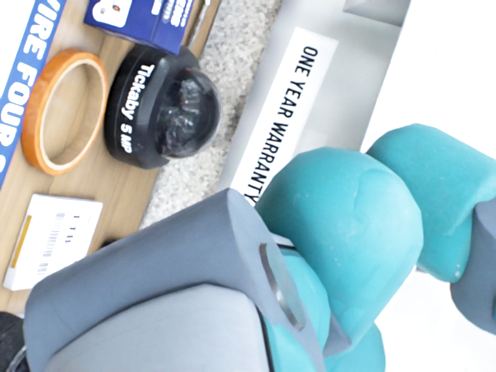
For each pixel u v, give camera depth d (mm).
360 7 705
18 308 579
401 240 87
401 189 89
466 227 109
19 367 419
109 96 605
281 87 743
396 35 723
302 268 78
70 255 611
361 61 728
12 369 418
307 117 733
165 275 54
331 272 86
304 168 90
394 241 86
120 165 669
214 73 780
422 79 666
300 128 733
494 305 108
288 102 739
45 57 503
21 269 545
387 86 566
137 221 748
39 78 502
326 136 727
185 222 56
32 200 544
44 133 534
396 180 91
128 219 725
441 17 646
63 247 595
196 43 743
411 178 114
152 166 641
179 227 56
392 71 567
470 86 701
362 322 91
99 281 56
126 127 603
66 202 576
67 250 603
